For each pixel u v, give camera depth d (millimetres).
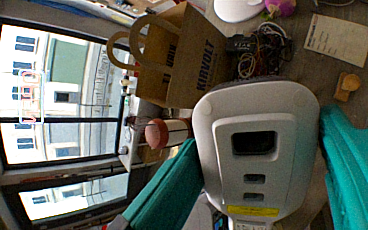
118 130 1826
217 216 186
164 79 413
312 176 236
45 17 806
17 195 954
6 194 852
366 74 156
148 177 2435
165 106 267
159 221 57
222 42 345
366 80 157
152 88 392
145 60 210
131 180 2160
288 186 52
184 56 265
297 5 248
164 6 804
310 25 233
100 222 1818
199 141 74
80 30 1062
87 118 1495
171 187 66
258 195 66
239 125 55
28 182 1039
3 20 606
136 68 340
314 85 244
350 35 169
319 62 231
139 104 1489
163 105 292
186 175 79
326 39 211
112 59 291
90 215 1744
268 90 51
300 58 263
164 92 427
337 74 204
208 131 67
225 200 71
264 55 282
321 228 386
